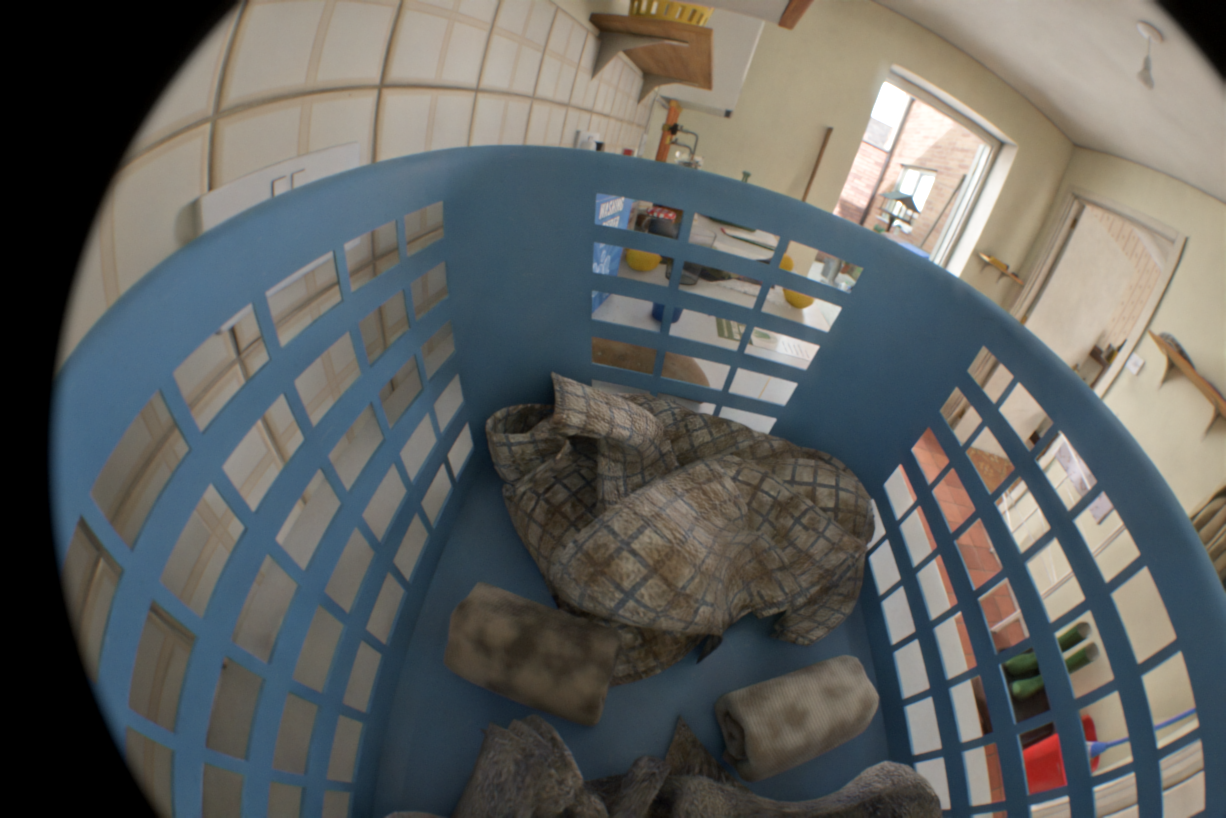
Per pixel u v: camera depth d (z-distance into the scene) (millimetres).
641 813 117
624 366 424
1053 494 169
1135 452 122
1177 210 586
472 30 180
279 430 180
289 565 99
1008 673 1249
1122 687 89
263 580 165
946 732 175
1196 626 62
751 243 1179
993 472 2504
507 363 293
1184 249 625
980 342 248
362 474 151
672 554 196
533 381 320
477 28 183
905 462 299
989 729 1034
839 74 1276
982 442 2619
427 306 355
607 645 184
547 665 166
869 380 330
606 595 192
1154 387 942
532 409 296
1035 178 1411
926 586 340
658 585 192
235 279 58
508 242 244
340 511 134
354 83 112
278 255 76
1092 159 1048
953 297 268
